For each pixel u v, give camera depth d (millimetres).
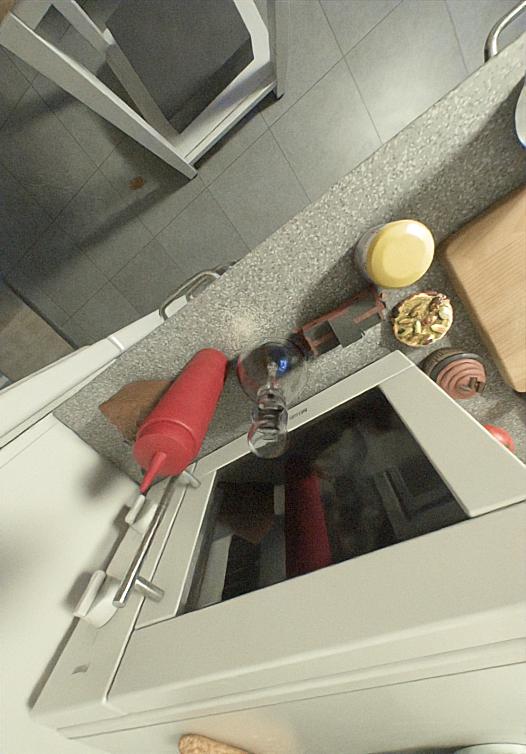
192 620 213
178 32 691
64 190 1077
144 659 212
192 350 364
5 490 336
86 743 253
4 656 269
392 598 148
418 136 254
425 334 325
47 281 1241
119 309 1282
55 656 298
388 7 819
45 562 331
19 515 335
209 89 764
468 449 185
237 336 352
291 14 835
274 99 924
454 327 332
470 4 808
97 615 265
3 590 292
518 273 282
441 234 289
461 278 287
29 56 357
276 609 180
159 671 197
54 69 390
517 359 323
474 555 141
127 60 792
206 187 1047
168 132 861
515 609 119
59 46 396
